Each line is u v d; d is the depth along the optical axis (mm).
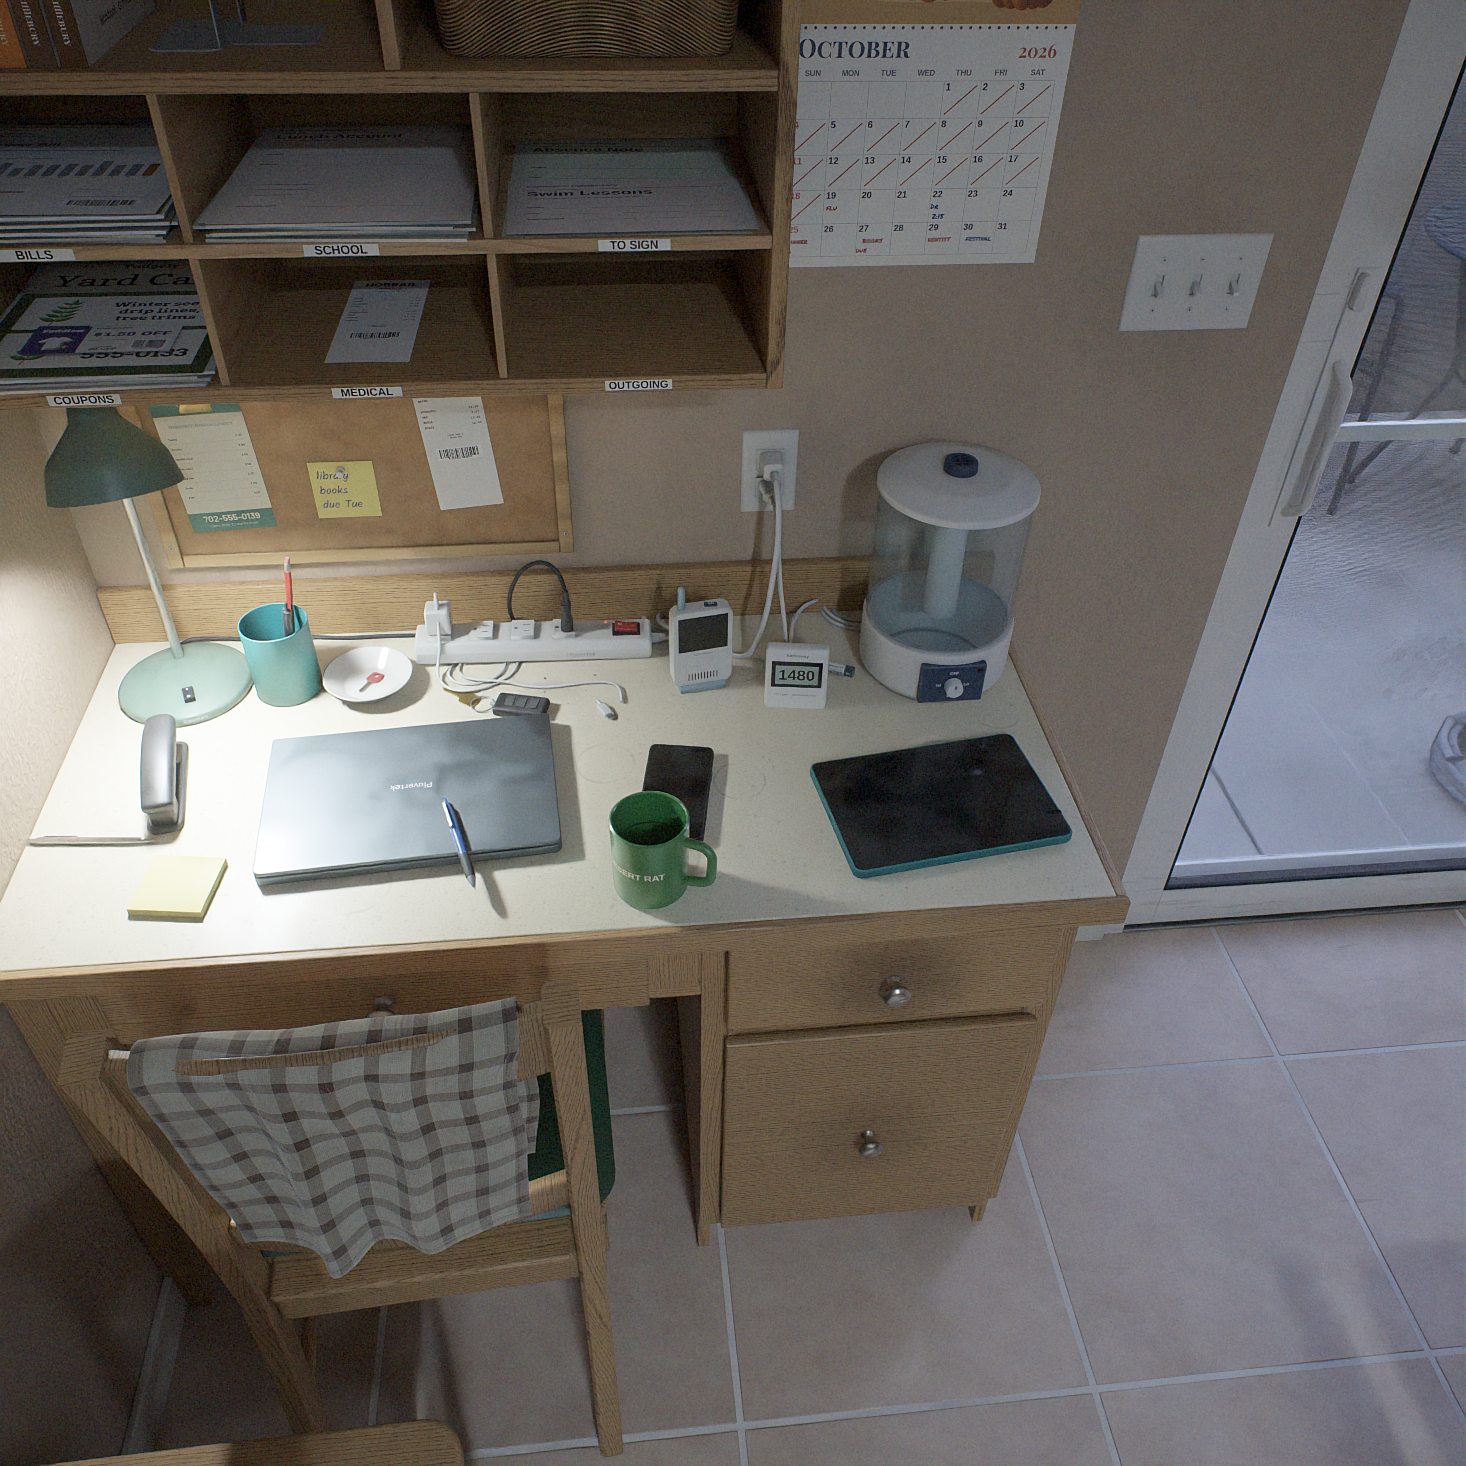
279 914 1278
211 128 1107
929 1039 1455
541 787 1400
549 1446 1600
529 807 1376
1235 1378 1680
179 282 1271
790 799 1422
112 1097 934
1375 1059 2071
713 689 1570
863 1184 1656
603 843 1364
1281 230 1439
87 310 1213
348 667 1566
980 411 1549
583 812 1399
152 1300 1630
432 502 1537
